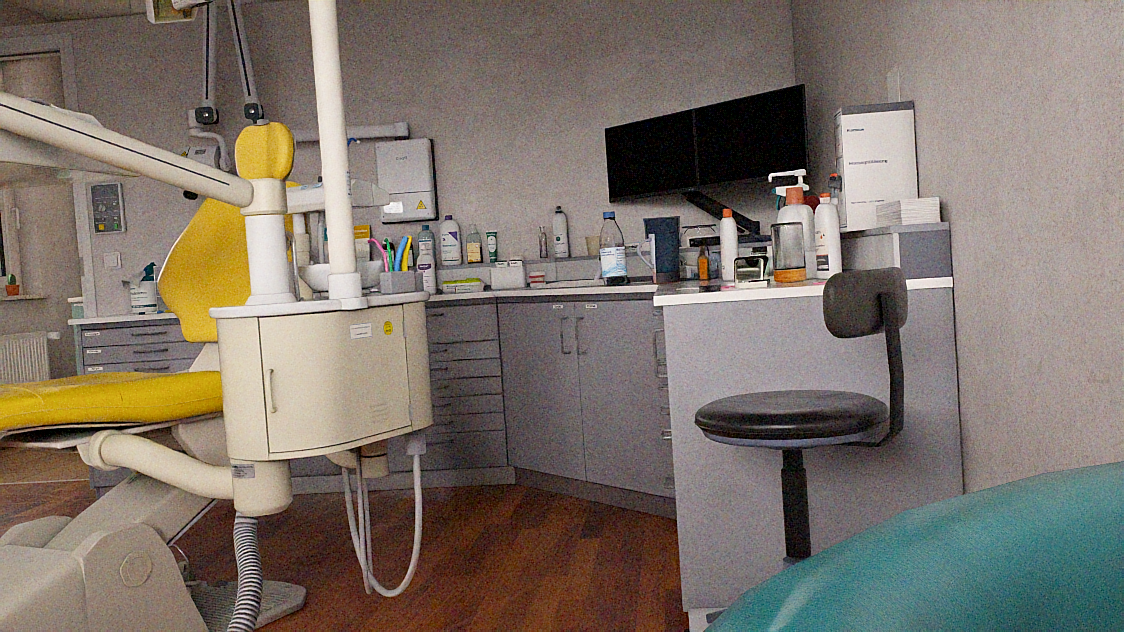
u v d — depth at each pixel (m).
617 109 4.667
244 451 2.102
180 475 2.227
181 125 4.874
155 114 4.884
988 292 1.995
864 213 2.488
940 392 2.244
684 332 2.293
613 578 2.848
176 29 4.855
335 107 2.137
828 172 3.830
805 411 1.818
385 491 4.223
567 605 2.649
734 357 2.285
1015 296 1.841
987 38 1.907
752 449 2.290
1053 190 1.631
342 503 4.052
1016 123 1.780
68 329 6.986
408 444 2.419
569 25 4.671
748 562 2.303
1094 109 1.460
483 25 4.710
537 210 4.725
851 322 1.749
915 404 2.251
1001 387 1.953
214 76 4.646
